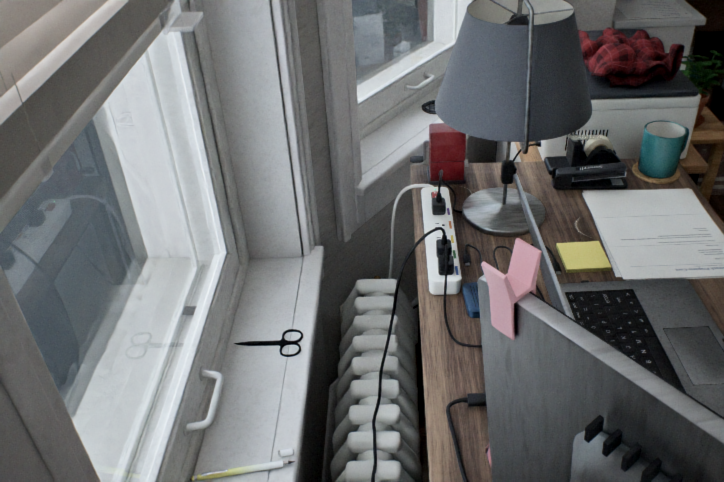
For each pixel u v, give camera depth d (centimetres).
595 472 37.4
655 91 146.9
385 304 136.2
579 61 108.7
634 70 146.8
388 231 176.5
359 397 118.4
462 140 136.7
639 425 35.4
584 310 106.9
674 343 100.0
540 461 47.4
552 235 125.9
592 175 137.0
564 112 108.1
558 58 105.0
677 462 34.3
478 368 99.9
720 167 285.0
